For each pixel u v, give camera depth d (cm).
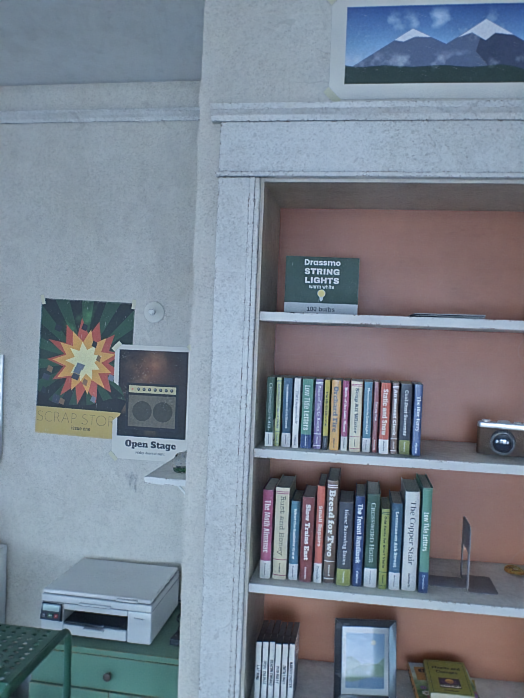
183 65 250.9
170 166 268.1
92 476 274.8
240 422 158.7
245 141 158.0
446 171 150.9
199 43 231.1
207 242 161.8
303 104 153.3
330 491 163.3
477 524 184.5
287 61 158.2
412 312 186.6
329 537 163.4
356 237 188.8
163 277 269.0
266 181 159.3
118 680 224.7
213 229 161.5
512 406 182.7
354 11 155.4
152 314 265.6
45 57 247.7
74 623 233.7
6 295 279.8
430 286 185.7
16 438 279.9
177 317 268.3
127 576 250.8
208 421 162.2
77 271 274.7
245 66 159.8
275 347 192.7
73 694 227.3
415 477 187.0
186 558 163.5
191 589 163.4
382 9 154.4
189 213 267.1
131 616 229.8
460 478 185.1
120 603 230.5
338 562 162.6
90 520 275.2
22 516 279.9
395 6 153.9
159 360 269.5
